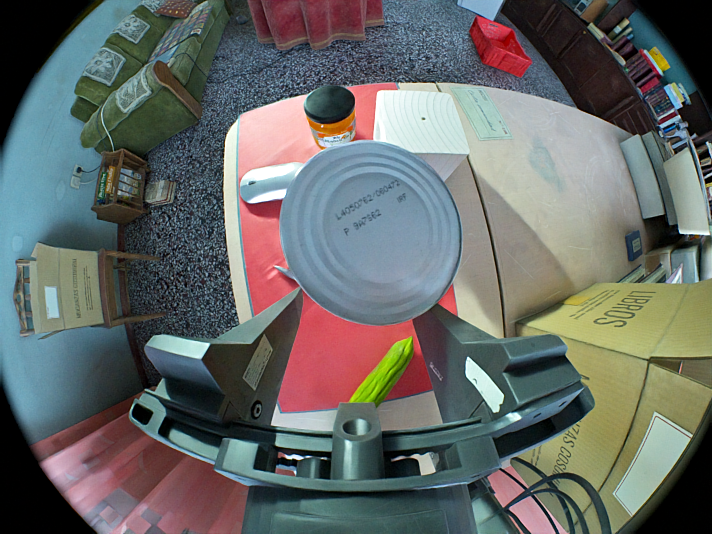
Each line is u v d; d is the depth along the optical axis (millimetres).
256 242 290
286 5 687
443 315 92
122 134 684
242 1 1171
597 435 103
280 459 50
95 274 540
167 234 1035
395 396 282
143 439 397
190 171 1054
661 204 221
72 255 402
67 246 507
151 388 920
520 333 274
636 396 70
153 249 1029
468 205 295
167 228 1036
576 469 112
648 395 56
